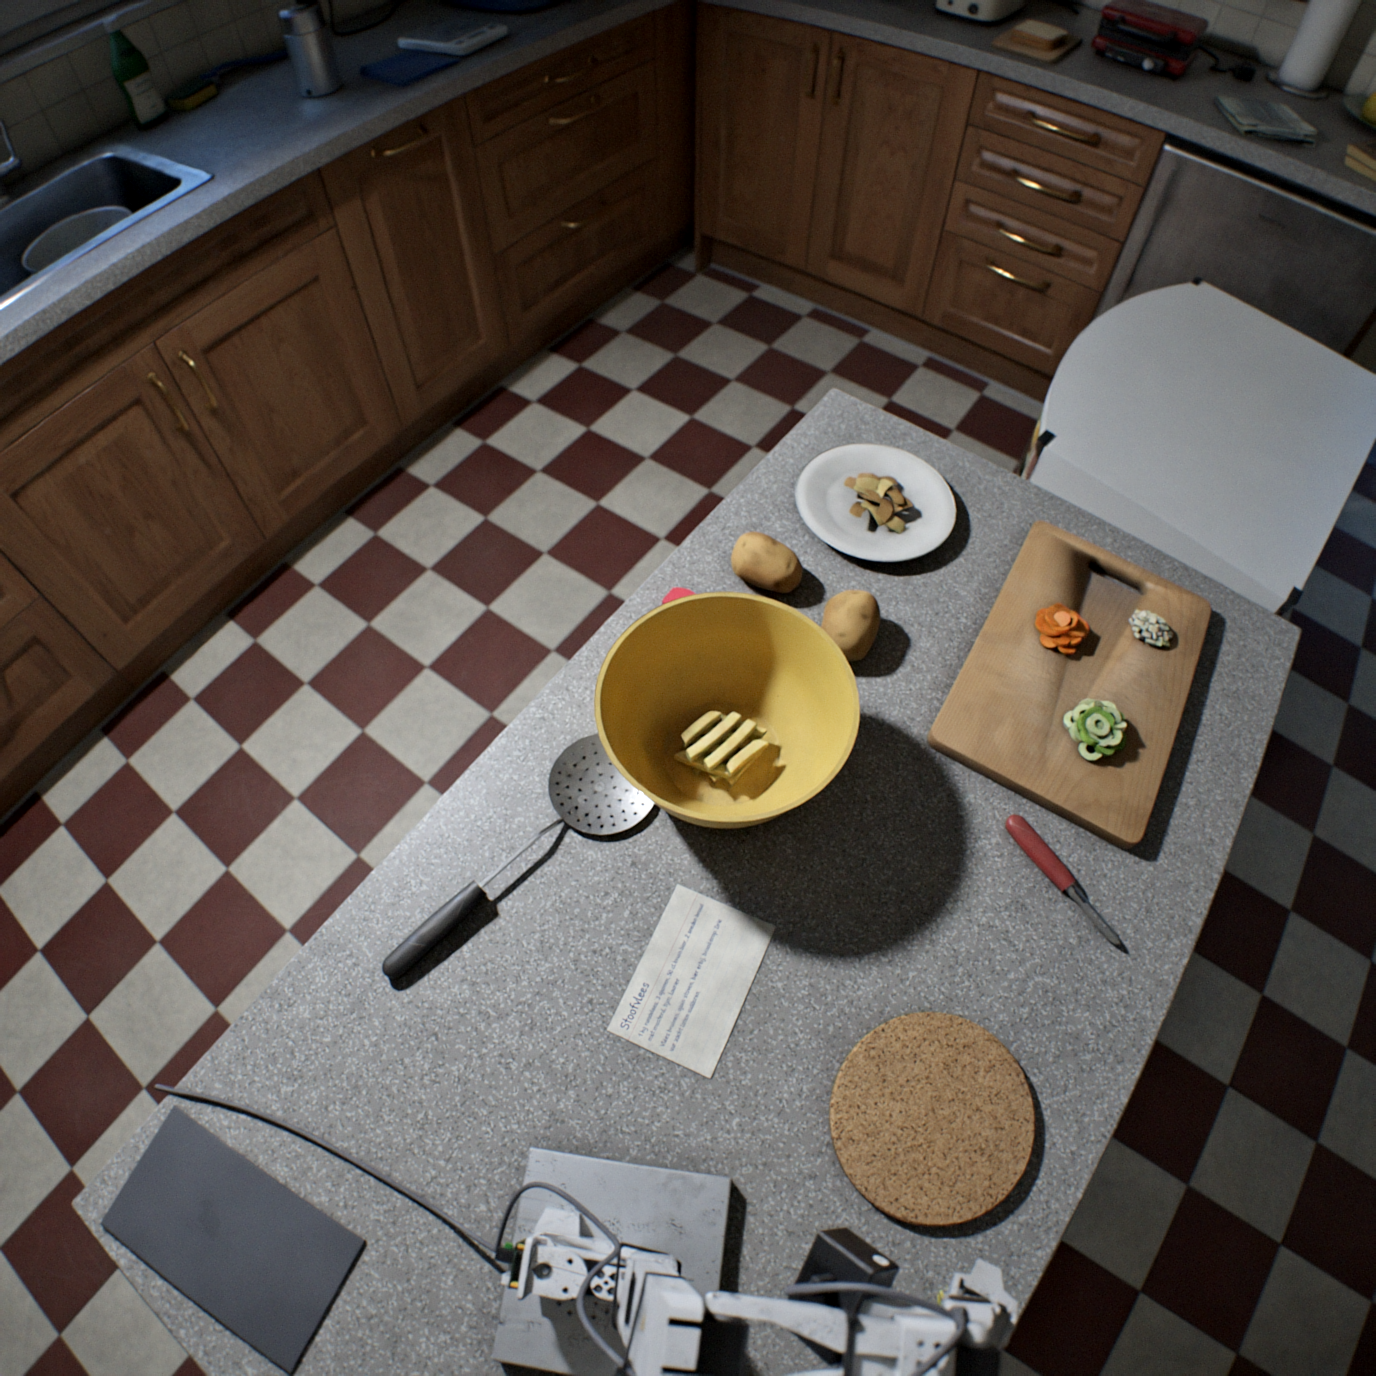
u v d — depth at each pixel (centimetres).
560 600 193.4
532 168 189.7
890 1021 69.7
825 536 97.7
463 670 183.9
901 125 186.6
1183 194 154.2
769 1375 56.1
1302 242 145.0
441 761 172.2
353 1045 70.4
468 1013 72.0
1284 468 105.5
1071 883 75.6
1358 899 148.9
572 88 184.1
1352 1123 126.6
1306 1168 123.5
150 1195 62.7
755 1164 64.8
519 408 229.5
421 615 192.2
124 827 164.9
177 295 137.1
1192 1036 137.6
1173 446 107.5
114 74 139.8
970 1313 39.7
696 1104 67.6
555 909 77.0
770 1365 56.5
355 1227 62.3
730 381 233.6
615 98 197.3
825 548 99.2
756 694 86.9
